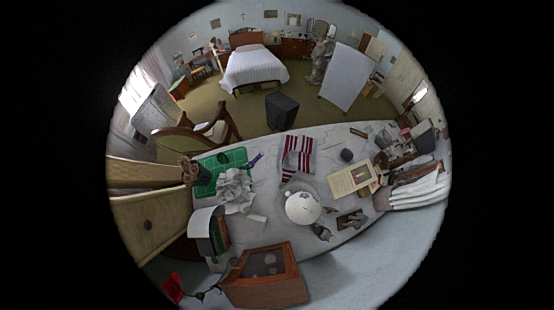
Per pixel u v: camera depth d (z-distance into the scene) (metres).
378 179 0.334
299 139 0.420
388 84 1.828
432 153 0.367
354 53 0.662
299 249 0.294
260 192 0.360
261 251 0.267
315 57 1.306
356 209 0.338
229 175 0.359
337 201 0.351
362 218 0.262
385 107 1.907
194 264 0.284
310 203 0.207
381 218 0.320
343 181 0.356
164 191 0.215
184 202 0.298
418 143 0.500
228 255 0.277
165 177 0.691
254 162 0.391
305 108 1.581
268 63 1.203
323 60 1.320
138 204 0.102
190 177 0.281
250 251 0.274
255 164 0.394
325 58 1.276
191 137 0.514
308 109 1.575
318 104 1.635
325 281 0.159
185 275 0.174
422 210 0.131
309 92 1.754
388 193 0.273
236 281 0.124
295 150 0.407
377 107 1.827
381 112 1.774
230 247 0.289
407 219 0.177
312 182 0.375
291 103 1.068
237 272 0.158
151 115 0.754
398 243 0.127
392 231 0.194
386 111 1.837
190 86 2.007
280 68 1.285
